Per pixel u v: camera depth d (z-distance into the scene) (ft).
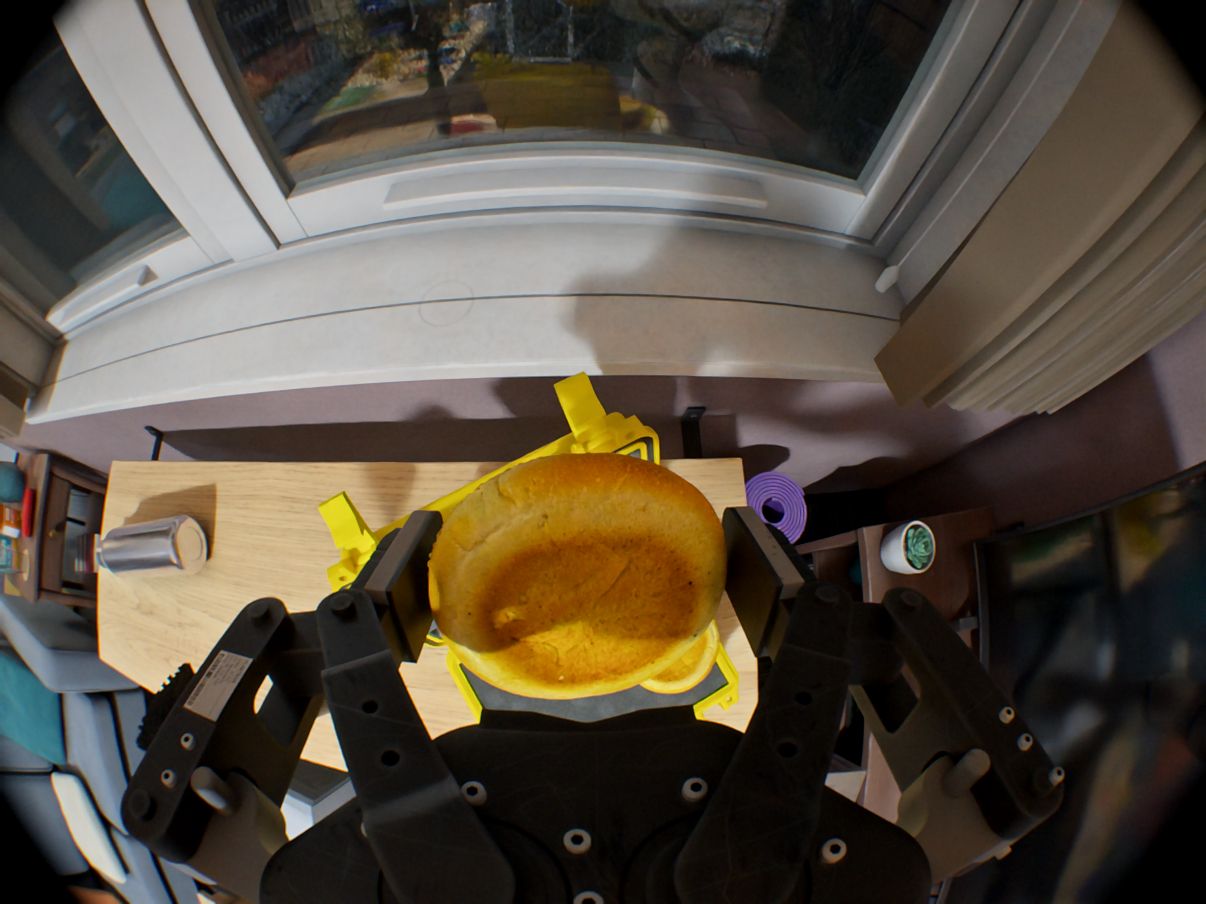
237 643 0.171
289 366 0.916
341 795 2.268
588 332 0.977
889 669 0.219
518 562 0.279
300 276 1.016
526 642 0.304
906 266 1.054
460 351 0.946
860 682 0.229
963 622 1.743
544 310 0.992
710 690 1.008
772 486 1.872
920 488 3.084
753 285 1.057
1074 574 1.036
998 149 0.555
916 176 0.834
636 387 1.522
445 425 1.793
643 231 1.099
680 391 1.561
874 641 0.216
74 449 1.761
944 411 1.773
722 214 1.094
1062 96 0.288
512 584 0.285
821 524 3.857
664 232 1.102
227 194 0.734
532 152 0.903
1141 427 0.945
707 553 0.321
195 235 0.832
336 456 2.155
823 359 0.995
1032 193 0.318
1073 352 0.513
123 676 1.980
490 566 0.274
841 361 0.997
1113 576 0.798
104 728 1.382
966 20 0.337
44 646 1.032
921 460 2.713
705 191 0.924
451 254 1.045
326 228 0.996
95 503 2.728
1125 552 0.752
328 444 1.961
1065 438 1.555
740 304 1.032
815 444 2.220
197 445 1.872
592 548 0.292
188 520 1.107
